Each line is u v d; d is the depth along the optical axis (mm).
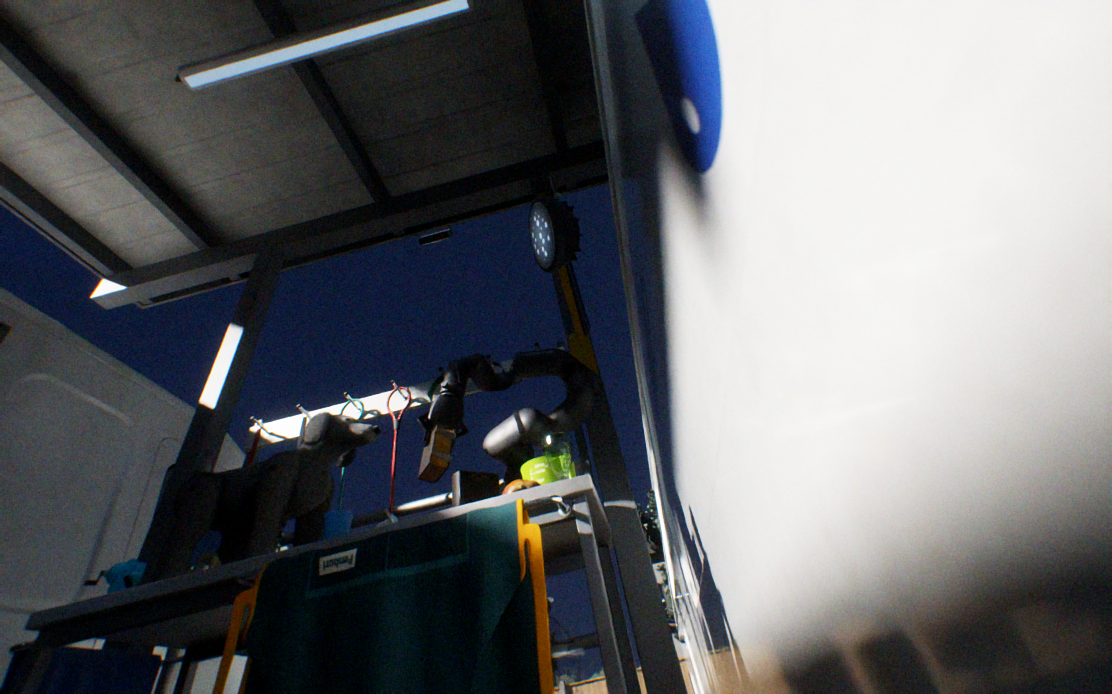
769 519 479
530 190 2544
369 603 852
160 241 2714
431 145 2567
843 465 291
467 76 2339
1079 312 130
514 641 815
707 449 767
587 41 2314
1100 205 119
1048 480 153
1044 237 134
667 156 547
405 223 2564
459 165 2680
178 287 2620
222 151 2405
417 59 2246
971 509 191
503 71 2350
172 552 1181
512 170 2562
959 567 208
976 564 197
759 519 517
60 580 1575
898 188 185
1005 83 134
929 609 239
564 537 1204
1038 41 123
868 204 205
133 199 2509
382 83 2297
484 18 2172
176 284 2603
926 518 222
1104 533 140
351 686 776
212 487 1291
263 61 1928
